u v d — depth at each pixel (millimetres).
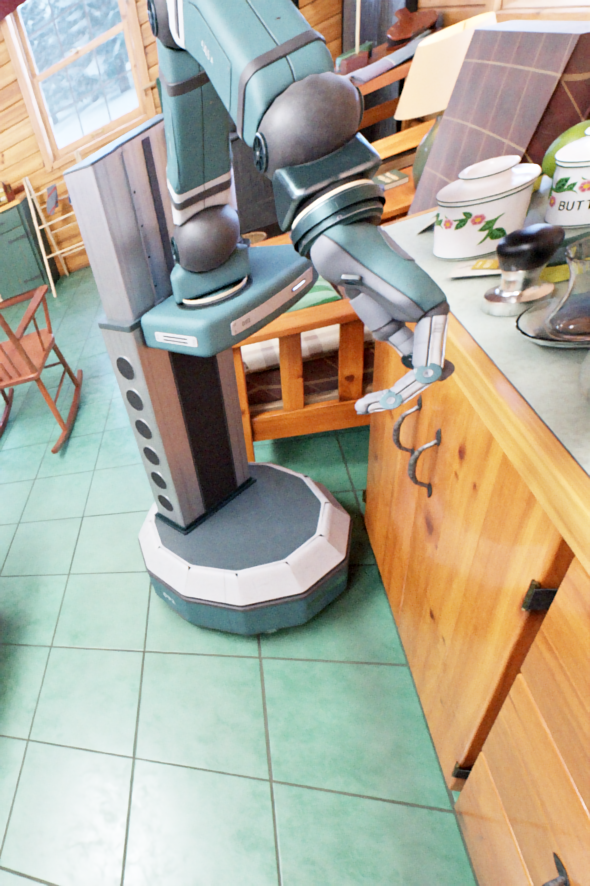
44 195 4381
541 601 486
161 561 1348
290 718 1126
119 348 1056
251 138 434
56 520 2034
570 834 476
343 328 1263
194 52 504
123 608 1558
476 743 714
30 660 1565
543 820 525
